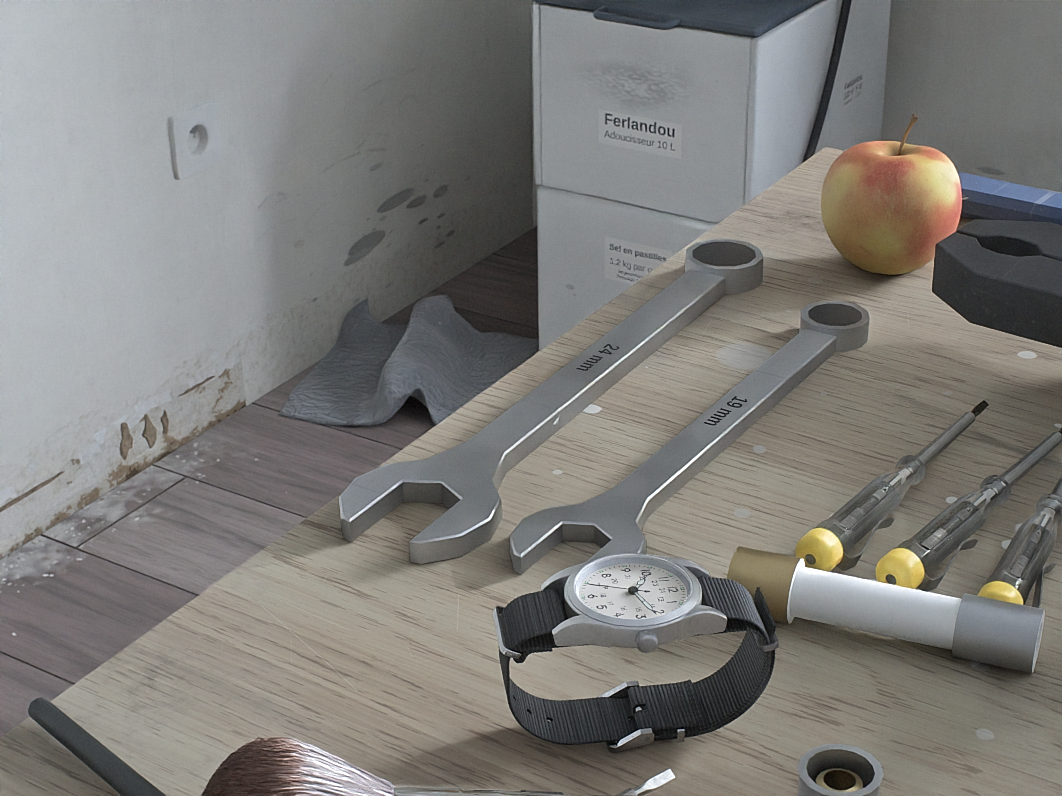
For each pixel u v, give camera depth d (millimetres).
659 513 642
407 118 2742
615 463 673
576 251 2473
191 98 2329
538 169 2452
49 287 2197
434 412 2516
